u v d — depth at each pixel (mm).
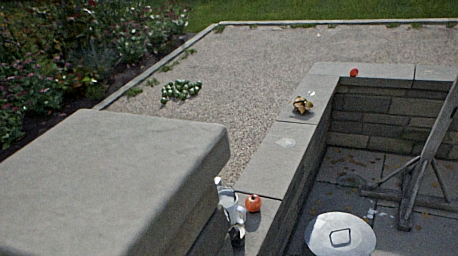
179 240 487
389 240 1726
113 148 471
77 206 384
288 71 3248
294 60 3437
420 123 2029
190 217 502
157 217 368
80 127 533
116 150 466
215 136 465
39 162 468
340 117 2206
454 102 1380
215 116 2750
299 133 1560
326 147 2406
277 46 3810
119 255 325
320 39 3808
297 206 1836
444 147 2084
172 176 405
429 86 1820
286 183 1306
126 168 430
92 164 447
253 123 2590
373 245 1346
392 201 1929
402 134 2138
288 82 3063
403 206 1826
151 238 365
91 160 455
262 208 1221
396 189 1998
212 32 4533
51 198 402
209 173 466
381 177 2096
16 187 429
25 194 415
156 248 381
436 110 1927
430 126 2019
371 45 3484
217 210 603
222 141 481
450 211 1820
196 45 4199
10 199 411
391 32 3695
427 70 1882
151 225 360
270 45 3864
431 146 1574
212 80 3313
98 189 404
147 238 358
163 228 384
